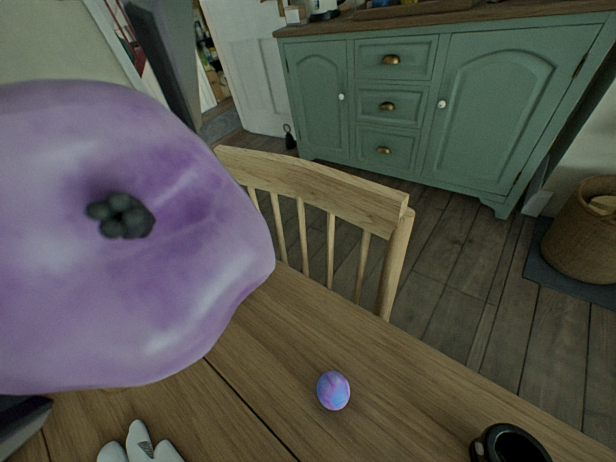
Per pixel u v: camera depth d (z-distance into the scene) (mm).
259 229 60
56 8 1358
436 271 1171
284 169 410
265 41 1840
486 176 1222
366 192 318
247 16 1777
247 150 448
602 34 751
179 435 278
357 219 367
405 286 1147
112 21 3028
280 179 435
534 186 1279
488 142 1120
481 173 1225
